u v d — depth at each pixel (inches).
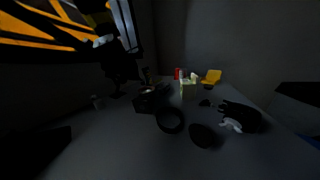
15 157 7.77
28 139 8.61
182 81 13.99
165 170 6.04
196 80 12.29
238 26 26.58
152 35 37.71
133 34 27.41
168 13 33.00
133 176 6.00
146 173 6.02
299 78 27.10
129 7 24.26
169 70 44.27
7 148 7.55
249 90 32.36
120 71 14.46
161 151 7.11
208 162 6.28
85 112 14.18
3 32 53.40
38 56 12.29
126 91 21.47
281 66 27.04
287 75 27.48
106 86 20.38
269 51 26.50
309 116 22.51
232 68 31.37
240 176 5.76
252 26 25.69
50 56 12.94
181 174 5.81
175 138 8.04
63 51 13.52
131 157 6.99
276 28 24.63
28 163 8.01
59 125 12.08
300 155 6.96
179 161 6.40
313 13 22.76
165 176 5.79
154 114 11.66
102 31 7.38
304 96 22.66
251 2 24.40
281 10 23.55
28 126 12.75
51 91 13.53
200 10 28.59
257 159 6.52
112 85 21.81
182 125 9.39
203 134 7.38
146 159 6.73
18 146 7.89
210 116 10.30
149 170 6.13
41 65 12.73
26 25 57.69
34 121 12.97
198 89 18.10
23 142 8.15
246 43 27.35
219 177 5.68
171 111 11.50
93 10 6.73
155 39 40.08
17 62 11.44
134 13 26.62
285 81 28.15
